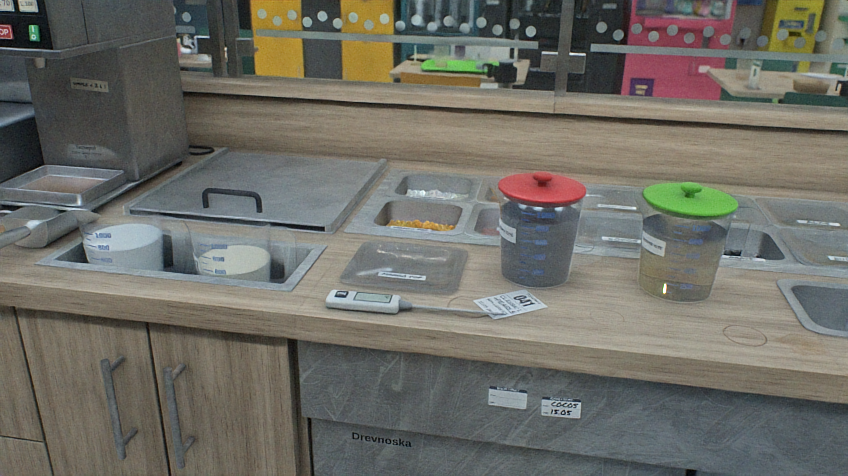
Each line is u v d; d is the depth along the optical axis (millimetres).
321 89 1520
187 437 1040
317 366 952
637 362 842
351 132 1562
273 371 965
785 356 836
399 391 943
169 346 981
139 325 977
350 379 950
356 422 976
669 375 841
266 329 922
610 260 1084
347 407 969
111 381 973
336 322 898
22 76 1426
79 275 996
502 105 1462
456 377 918
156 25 1346
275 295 952
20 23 1083
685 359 829
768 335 881
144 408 1034
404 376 932
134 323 977
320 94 1524
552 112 1449
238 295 950
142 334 982
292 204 1243
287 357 952
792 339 873
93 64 1256
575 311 928
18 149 1342
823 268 1065
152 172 1379
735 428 872
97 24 1173
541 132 1485
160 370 1001
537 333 873
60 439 1090
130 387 1023
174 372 967
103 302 954
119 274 1002
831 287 1010
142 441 1060
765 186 1443
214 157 1508
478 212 1259
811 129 1386
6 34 1090
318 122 1568
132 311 951
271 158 1530
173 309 937
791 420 854
